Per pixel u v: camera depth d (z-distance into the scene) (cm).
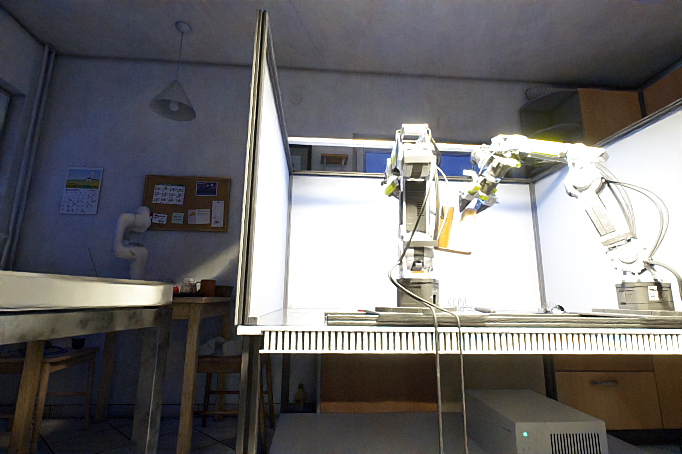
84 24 229.8
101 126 251.2
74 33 237.8
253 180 73.2
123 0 210.5
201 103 260.1
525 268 184.9
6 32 221.1
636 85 286.2
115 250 191.6
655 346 69.6
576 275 160.0
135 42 245.5
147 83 260.2
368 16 219.9
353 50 250.4
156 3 212.4
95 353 202.4
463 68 268.2
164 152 250.7
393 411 173.2
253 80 77.7
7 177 225.5
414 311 70.8
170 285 84.4
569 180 98.4
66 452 166.8
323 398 172.0
